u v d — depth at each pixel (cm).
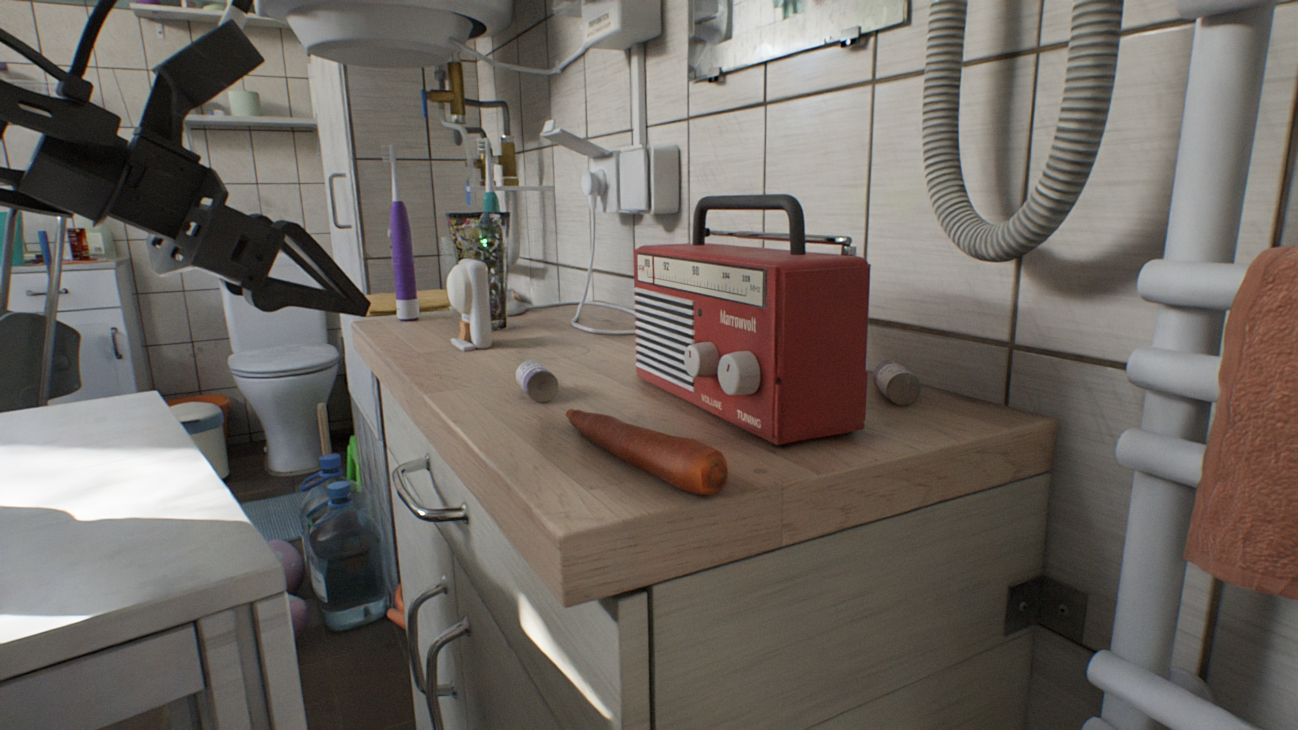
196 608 35.2
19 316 191.8
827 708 47.9
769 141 78.9
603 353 79.2
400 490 72.0
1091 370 51.3
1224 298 35.3
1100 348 50.6
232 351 313.7
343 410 339.4
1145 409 41.2
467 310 82.0
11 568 37.4
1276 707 44.1
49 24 266.3
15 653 31.2
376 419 172.2
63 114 38.0
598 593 37.9
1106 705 45.3
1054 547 55.5
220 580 35.8
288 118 292.4
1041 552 55.9
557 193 133.1
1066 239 51.7
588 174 104.4
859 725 49.7
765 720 45.4
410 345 85.8
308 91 308.3
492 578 62.2
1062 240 52.0
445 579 80.8
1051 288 53.2
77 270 282.9
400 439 97.5
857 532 46.0
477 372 71.4
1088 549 53.2
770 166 79.3
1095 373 51.1
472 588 69.7
